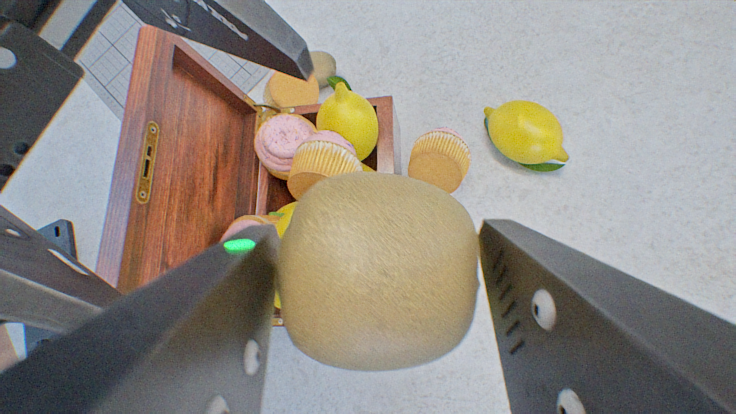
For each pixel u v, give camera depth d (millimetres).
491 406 363
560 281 59
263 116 415
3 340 1440
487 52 459
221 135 377
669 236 370
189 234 327
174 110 324
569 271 62
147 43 293
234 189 388
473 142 433
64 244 497
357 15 511
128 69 565
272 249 96
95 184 526
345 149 322
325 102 355
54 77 125
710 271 356
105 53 583
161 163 307
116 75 566
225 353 64
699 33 414
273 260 97
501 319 86
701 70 404
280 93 421
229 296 66
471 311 89
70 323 90
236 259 72
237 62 527
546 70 438
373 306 79
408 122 456
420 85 465
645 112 404
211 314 58
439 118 449
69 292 92
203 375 55
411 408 376
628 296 53
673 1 429
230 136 390
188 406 50
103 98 560
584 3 450
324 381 399
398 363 88
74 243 505
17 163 126
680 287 357
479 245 102
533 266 68
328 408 392
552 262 66
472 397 368
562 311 58
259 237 86
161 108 289
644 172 389
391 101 391
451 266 84
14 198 548
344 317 79
